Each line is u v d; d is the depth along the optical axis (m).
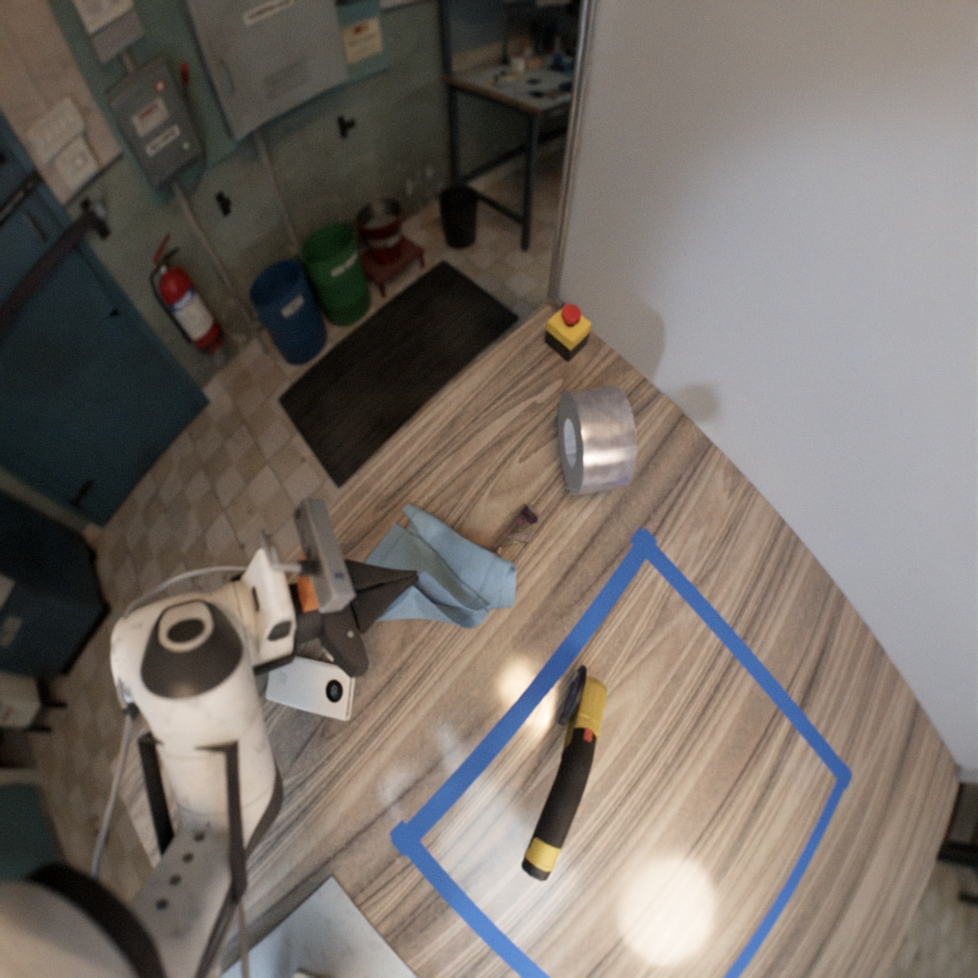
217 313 1.589
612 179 0.524
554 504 0.661
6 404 0.880
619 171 0.505
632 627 0.590
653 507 0.657
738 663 0.562
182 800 0.219
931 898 0.827
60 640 1.181
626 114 0.431
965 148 0.136
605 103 0.440
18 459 1.015
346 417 1.771
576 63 0.408
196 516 1.618
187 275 1.272
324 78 1.131
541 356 0.767
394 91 1.511
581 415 0.546
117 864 1.038
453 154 2.008
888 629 0.518
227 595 0.325
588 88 0.439
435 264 2.131
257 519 1.611
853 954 0.343
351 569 0.444
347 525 0.652
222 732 0.226
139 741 0.204
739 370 0.559
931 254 0.226
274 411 1.803
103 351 1.192
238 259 1.513
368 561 0.628
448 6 1.289
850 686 0.529
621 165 0.495
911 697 0.504
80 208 0.812
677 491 0.667
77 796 1.118
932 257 0.227
